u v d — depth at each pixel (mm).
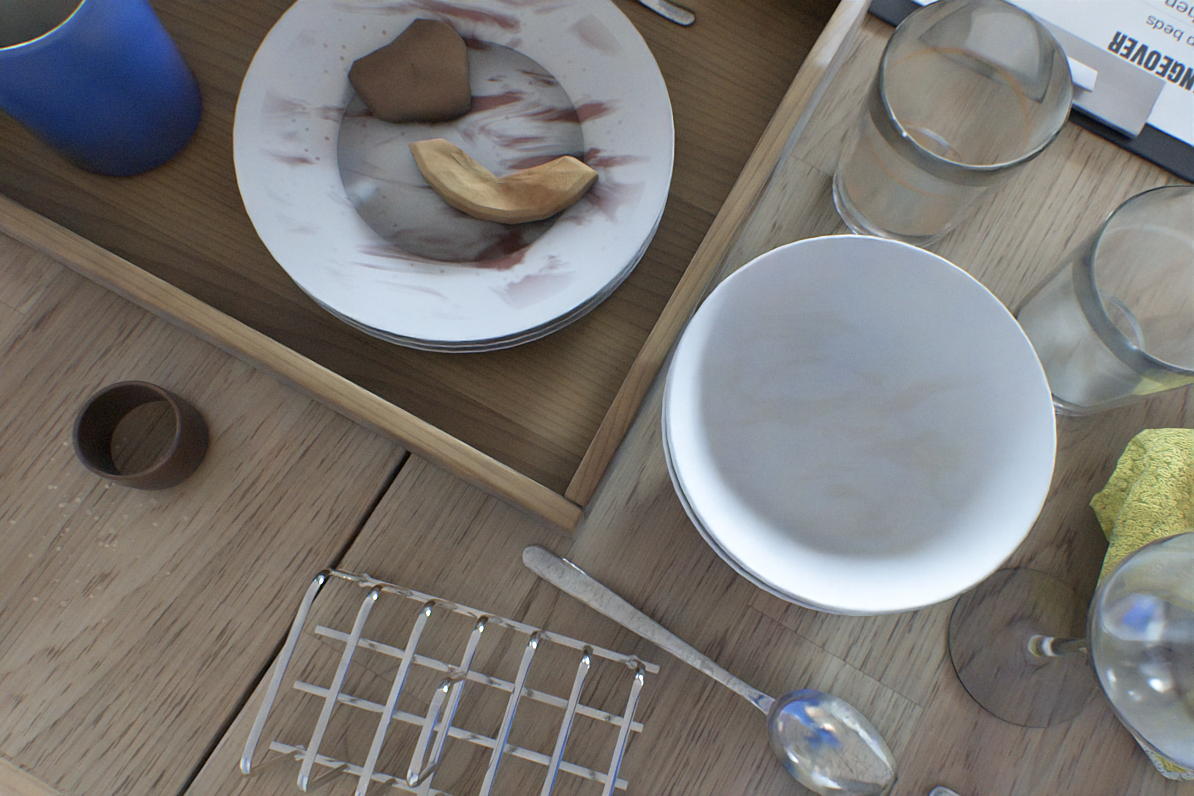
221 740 395
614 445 376
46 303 436
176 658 401
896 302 392
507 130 430
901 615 417
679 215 448
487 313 398
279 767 392
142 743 393
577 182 408
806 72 408
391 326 393
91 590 406
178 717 395
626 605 407
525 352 429
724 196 451
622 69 429
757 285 378
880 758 394
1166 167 471
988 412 382
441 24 424
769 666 410
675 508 424
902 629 416
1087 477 436
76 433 393
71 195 439
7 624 402
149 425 424
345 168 423
